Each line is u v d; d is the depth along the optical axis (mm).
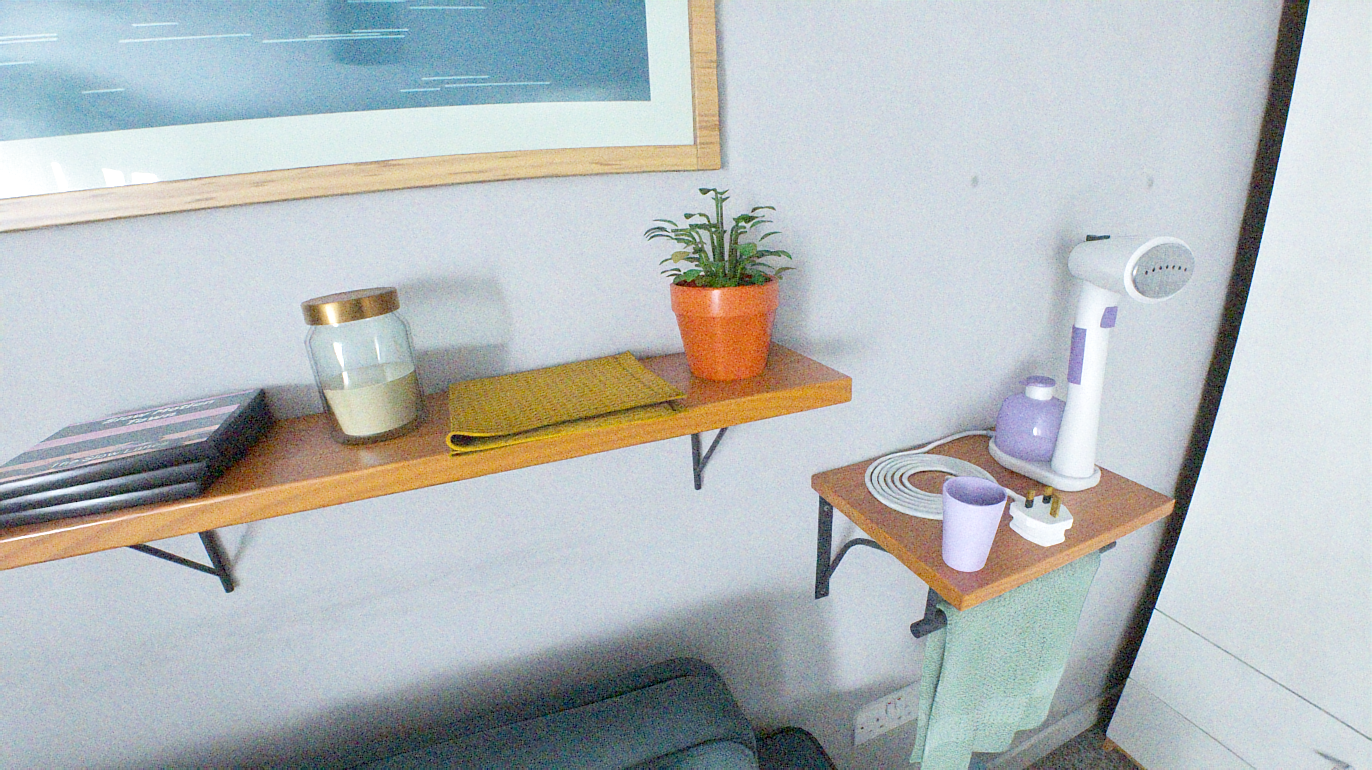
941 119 574
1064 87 622
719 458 607
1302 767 811
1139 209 743
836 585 743
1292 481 791
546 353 502
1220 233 845
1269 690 854
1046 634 622
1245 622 883
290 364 423
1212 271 869
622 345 527
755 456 624
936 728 594
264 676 493
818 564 711
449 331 464
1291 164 719
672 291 448
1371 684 714
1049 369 771
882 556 759
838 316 605
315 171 374
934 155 585
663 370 494
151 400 389
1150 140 708
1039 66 599
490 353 483
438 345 464
